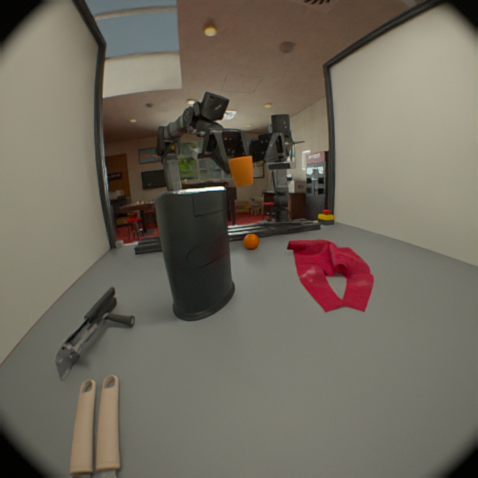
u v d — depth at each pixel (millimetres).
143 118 3437
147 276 477
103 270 511
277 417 146
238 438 126
